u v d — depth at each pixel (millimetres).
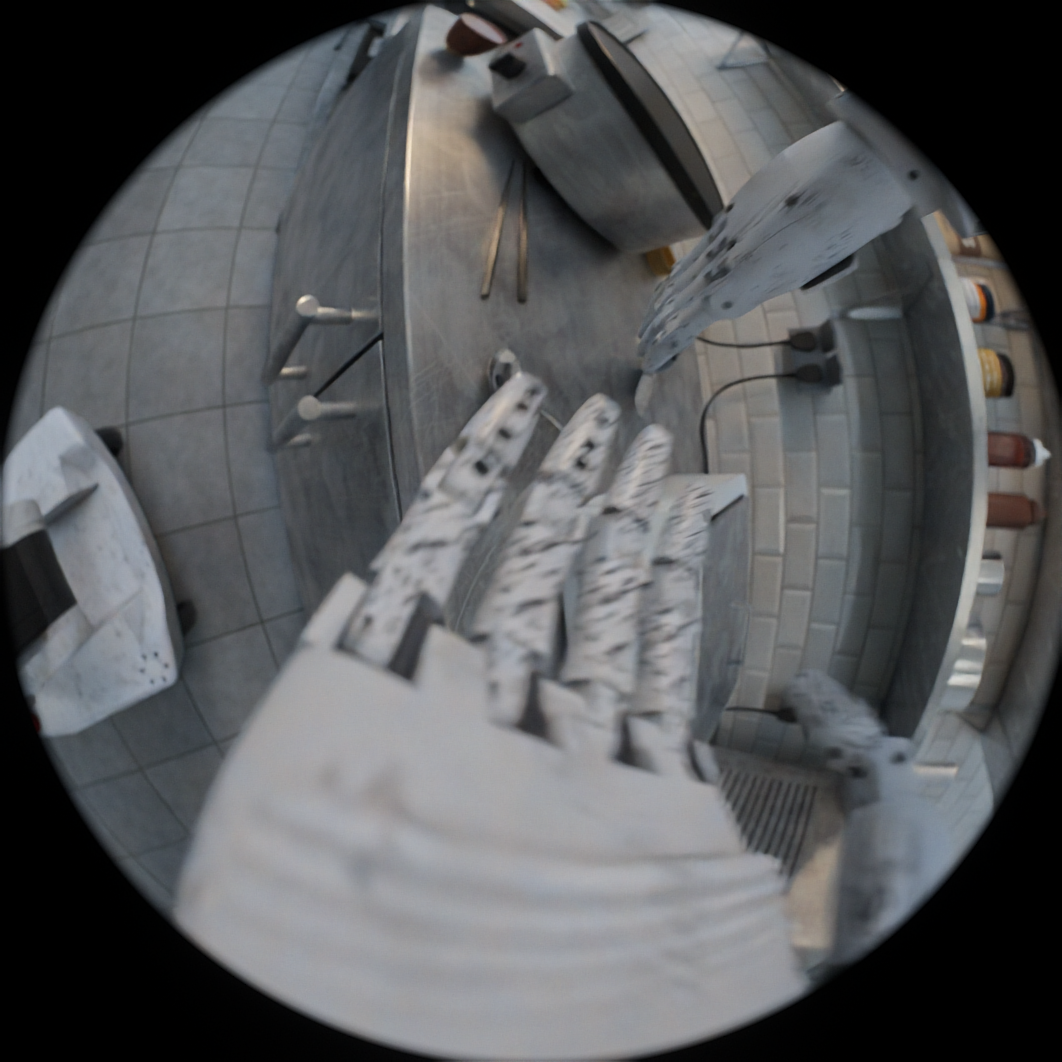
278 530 869
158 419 571
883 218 50
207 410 680
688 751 63
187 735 602
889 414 475
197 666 665
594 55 144
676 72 411
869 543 555
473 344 278
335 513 399
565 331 366
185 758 578
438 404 259
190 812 533
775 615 727
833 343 450
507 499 315
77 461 263
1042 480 214
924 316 294
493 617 60
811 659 674
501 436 76
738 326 643
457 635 281
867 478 537
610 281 438
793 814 485
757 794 577
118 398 464
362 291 270
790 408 620
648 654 80
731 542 405
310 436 425
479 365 284
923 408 402
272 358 321
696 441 689
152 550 434
